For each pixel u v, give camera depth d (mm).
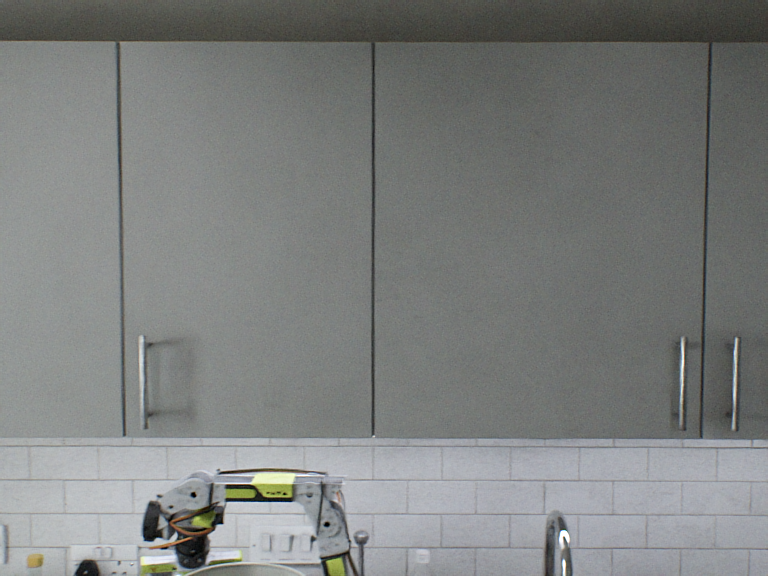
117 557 2052
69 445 2046
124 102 1679
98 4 1995
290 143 1683
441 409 1713
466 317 1702
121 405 1713
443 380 1709
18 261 1697
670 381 1708
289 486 1689
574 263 1695
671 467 2046
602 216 1690
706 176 1695
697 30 1996
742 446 2043
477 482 2049
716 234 1692
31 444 2046
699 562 2059
